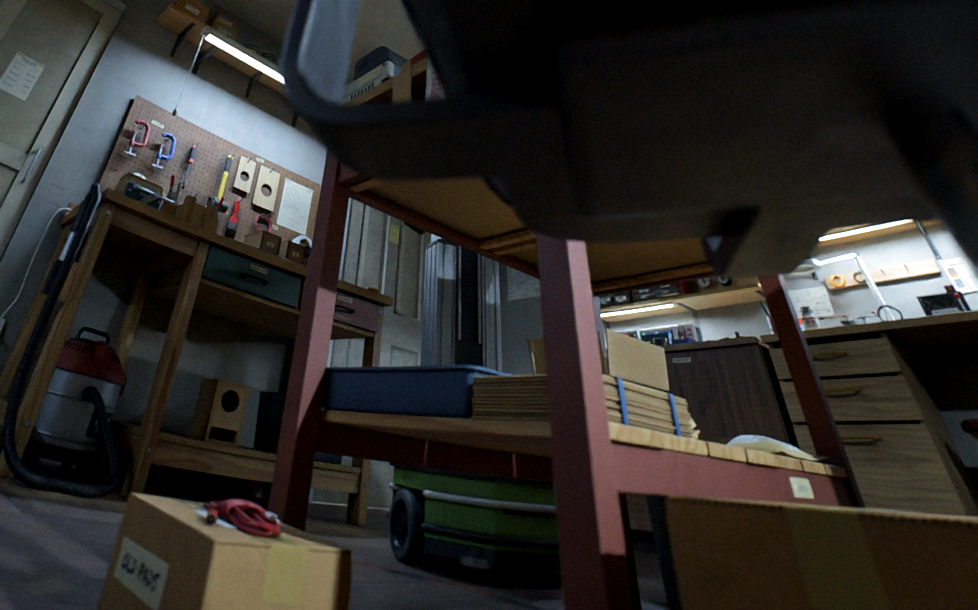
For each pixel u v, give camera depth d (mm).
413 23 275
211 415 1764
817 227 284
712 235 359
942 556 274
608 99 205
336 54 372
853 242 2277
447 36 264
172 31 3084
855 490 829
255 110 3204
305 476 730
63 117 2467
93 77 2648
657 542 1094
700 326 2615
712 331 2557
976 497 1521
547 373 530
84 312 2086
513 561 1109
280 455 754
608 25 191
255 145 3078
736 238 320
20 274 2008
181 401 2134
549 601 987
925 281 2000
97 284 2176
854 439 1590
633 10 190
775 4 167
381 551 1321
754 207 280
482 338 1727
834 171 223
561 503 447
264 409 2060
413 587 978
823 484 770
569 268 581
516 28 227
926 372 1855
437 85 921
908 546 287
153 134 2682
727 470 602
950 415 1741
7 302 1929
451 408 648
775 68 178
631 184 254
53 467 1655
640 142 225
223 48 2871
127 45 2866
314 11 351
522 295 3579
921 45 159
